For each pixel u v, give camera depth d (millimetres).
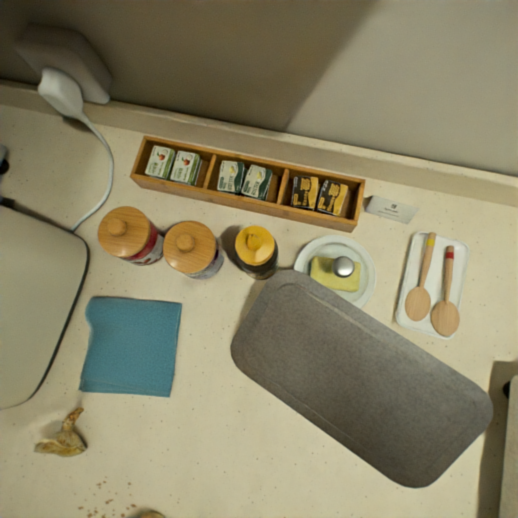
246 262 372
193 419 440
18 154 539
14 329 376
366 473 417
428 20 260
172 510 419
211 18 308
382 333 388
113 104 481
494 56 276
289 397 432
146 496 423
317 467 421
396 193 494
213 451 431
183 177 477
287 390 427
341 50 307
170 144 486
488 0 236
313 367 413
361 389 400
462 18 253
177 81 409
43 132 546
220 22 310
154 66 392
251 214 498
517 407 388
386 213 477
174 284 481
